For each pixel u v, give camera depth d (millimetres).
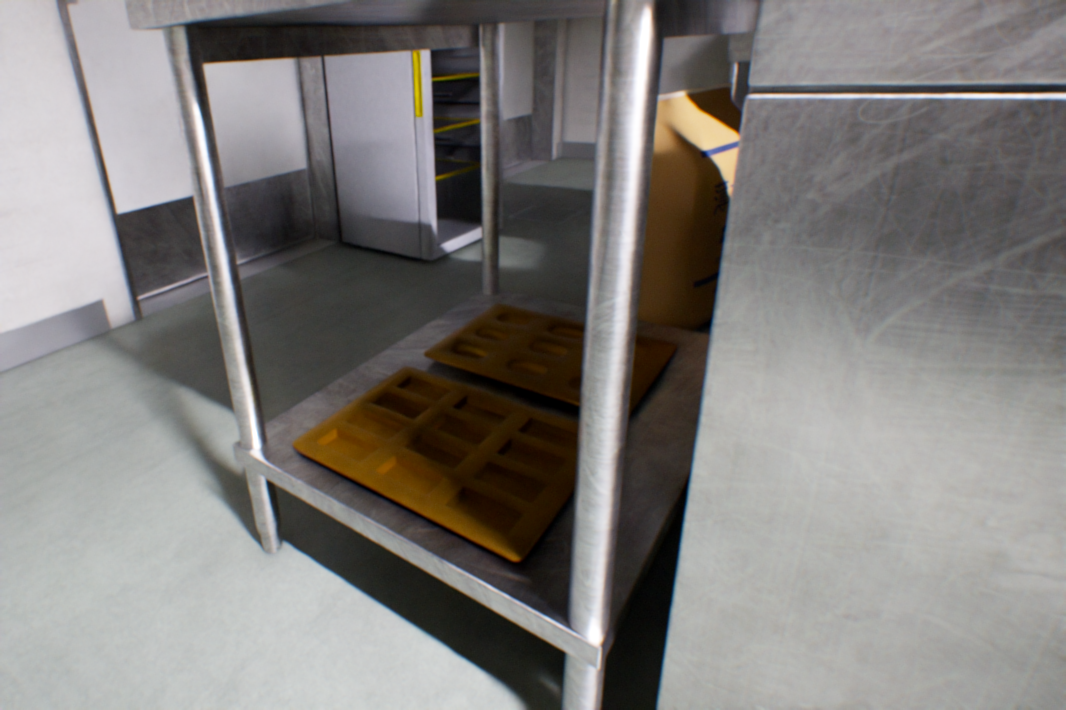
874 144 321
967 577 361
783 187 353
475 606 828
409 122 1993
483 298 1323
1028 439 322
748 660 473
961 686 383
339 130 2216
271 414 1300
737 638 472
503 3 589
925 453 353
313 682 741
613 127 394
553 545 666
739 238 377
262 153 2228
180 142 1962
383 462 791
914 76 303
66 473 1149
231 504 1044
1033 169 287
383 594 855
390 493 735
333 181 2356
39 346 1615
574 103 3810
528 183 3283
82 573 920
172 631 818
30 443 1248
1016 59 279
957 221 311
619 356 451
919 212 319
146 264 1948
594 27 3586
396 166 2092
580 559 536
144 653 790
